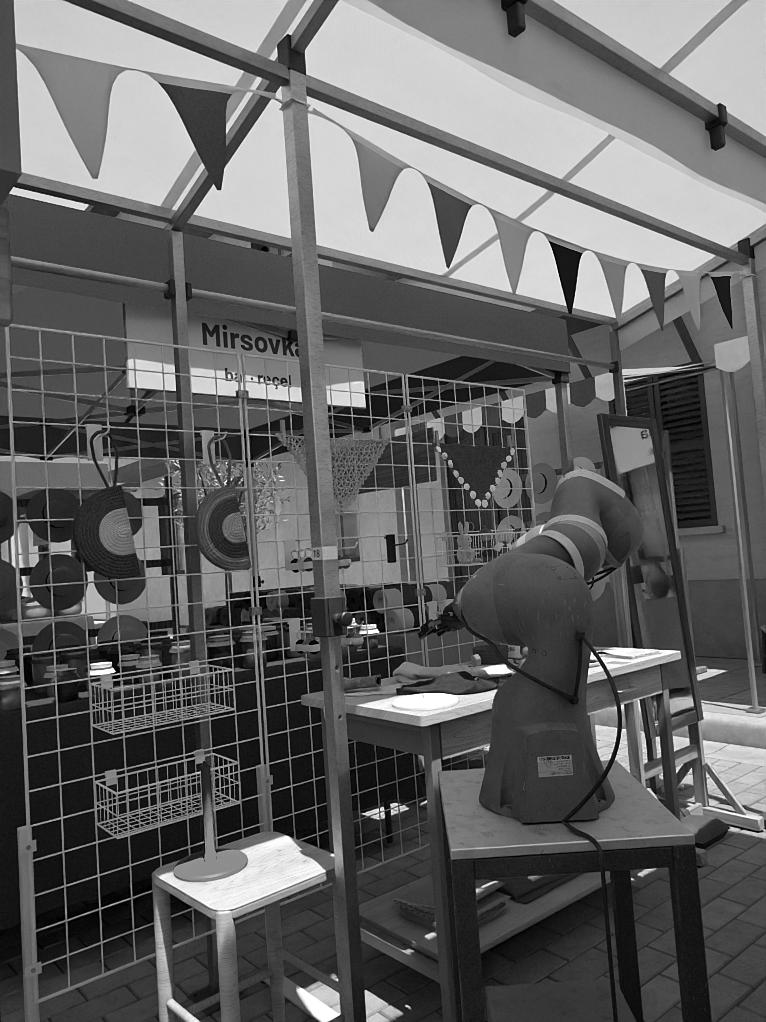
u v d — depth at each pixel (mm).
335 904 1660
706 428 6229
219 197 2134
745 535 5732
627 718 2792
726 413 4328
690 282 2708
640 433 3056
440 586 3819
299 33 1626
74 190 1957
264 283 2561
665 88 1661
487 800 1373
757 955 2031
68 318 4151
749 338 2989
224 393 2491
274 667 2700
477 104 2011
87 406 4939
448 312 3108
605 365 3390
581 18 1481
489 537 2596
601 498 1681
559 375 3561
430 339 3028
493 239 2619
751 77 1758
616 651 2419
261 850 1773
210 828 1693
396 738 1915
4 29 226
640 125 1623
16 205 2080
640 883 2505
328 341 2778
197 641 2055
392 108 1959
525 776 1292
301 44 1646
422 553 8867
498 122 2090
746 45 1661
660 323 2555
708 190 2654
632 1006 1564
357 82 1856
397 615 3539
